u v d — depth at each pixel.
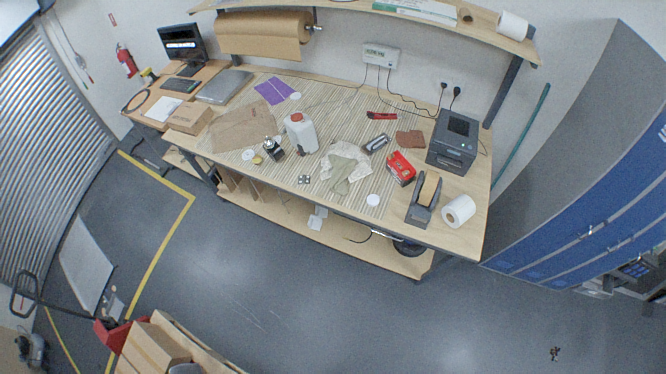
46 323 1.143
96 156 2.193
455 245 0.889
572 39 0.604
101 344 1.248
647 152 0.361
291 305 1.589
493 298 1.525
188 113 1.230
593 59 0.593
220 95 1.345
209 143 1.201
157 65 2.027
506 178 1.480
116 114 2.354
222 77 1.453
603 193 0.610
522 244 1.153
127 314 1.456
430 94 1.268
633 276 0.909
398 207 0.983
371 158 1.109
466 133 0.963
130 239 1.830
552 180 0.944
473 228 0.920
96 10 1.350
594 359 1.012
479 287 1.582
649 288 1.017
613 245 0.742
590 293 1.339
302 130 0.990
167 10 1.332
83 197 2.103
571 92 0.793
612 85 0.496
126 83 2.324
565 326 1.284
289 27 1.015
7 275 0.761
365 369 1.346
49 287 1.412
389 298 1.597
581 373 0.989
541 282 1.410
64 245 1.730
